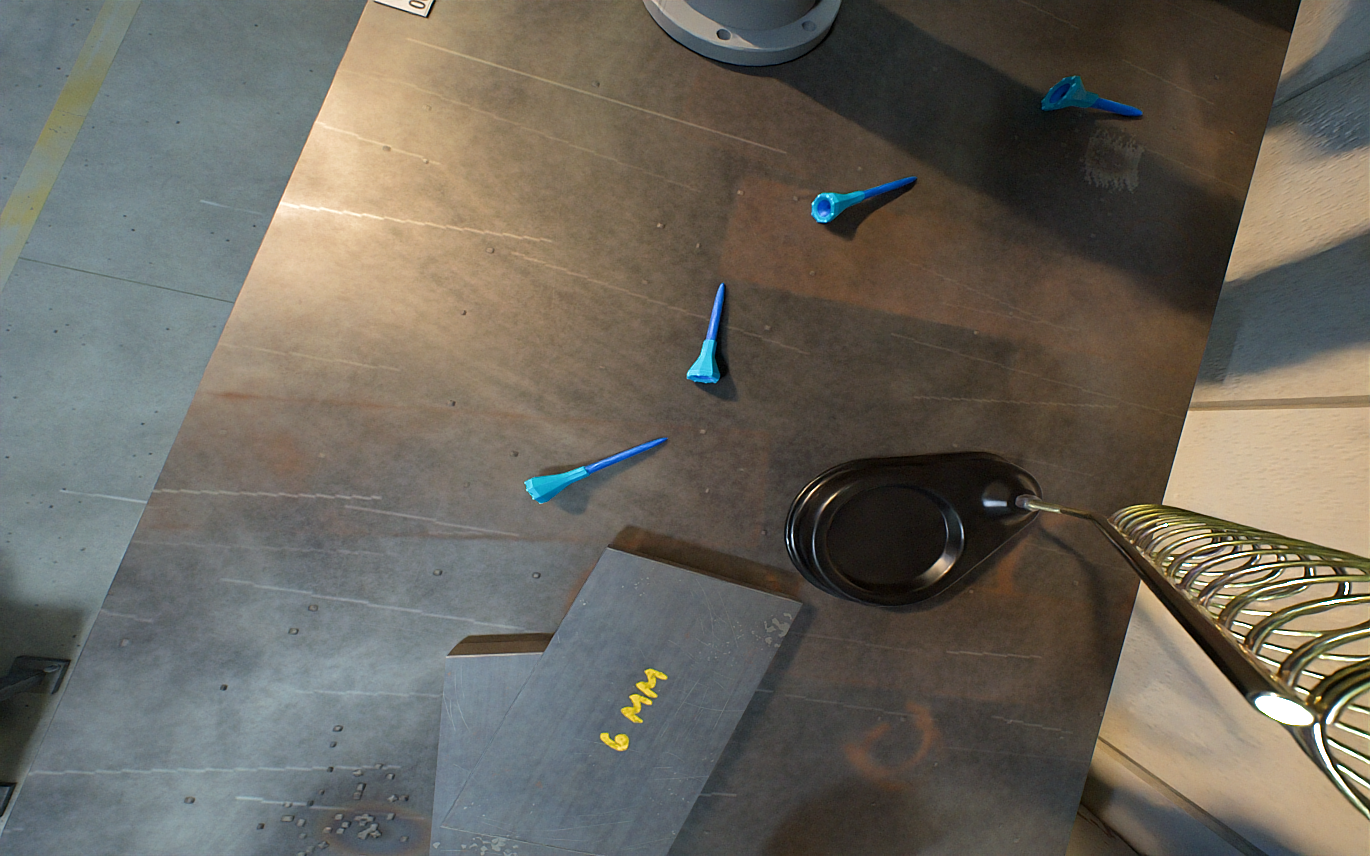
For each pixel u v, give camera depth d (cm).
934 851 21.9
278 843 17.6
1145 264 24.4
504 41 19.5
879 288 22.0
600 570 18.2
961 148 22.8
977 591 22.5
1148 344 24.4
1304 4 33.3
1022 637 22.9
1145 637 29.2
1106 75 24.3
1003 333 23.0
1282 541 9.0
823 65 21.8
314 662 17.9
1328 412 24.8
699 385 20.5
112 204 91.5
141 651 17.1
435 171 19.0
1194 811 24.6
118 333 91.2
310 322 18.1
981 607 22.5
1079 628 23.4
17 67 89.4
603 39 20.2
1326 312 26.3
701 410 20.5
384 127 18.7
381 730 18.3
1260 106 25.9
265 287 17.9
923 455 21.9
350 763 18.1
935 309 22.4
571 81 19.9
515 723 17.6
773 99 21.3
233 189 94.8
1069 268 23.7
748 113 21.1
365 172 18.6
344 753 18.0
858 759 21.4
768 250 21.2
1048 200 23.6
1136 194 24.4
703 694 18.7
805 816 20.9
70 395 89.8
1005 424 22.9
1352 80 28.9
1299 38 32.9
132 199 92.0
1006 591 22.8
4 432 88.0
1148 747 27.2
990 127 23.1
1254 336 29.2
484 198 19.2
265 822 17.6
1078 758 23.2
